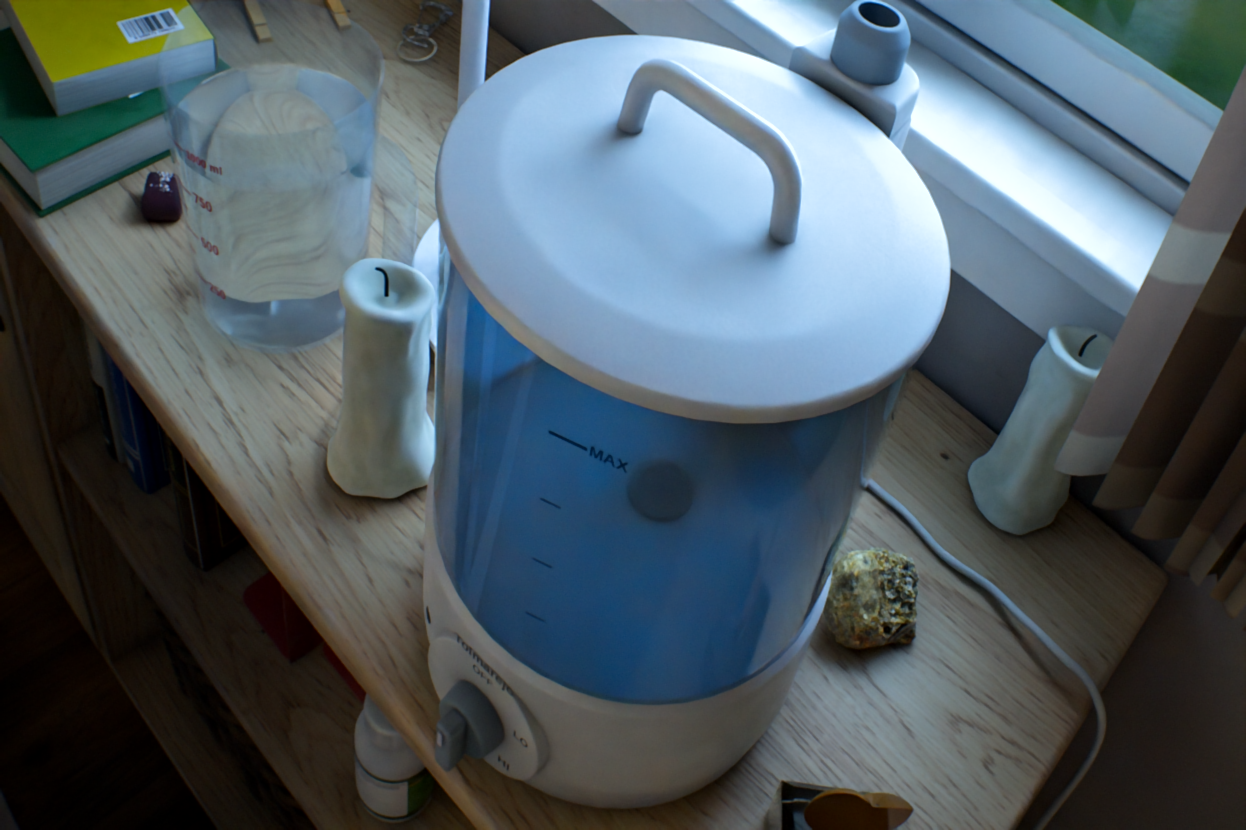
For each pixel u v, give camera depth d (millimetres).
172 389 619
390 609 557
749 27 724
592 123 420
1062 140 698
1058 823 834
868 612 586
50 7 738
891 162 448
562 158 402
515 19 932
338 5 902
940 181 667
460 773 507
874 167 439
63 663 1224
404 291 555
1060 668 613
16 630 1236
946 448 711
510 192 384
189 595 885
